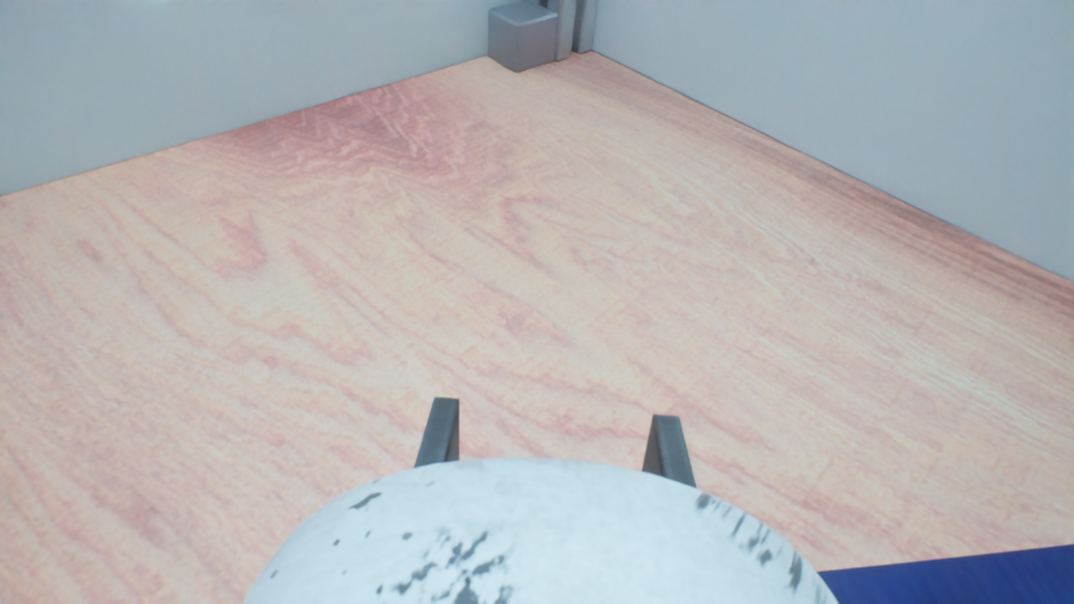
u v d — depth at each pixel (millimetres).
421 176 363
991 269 330
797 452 242
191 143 374
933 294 313
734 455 239
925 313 302
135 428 233
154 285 287
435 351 268
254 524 209
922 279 321
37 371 249
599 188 364
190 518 210
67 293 280
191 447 229
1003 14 299
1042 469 243
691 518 66
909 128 351
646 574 58
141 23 325
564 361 268
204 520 210
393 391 252
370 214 334
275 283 292
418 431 239
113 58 325
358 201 342
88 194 333
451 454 97
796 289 310
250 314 277
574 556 58
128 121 346
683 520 66
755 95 413
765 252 330
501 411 248
